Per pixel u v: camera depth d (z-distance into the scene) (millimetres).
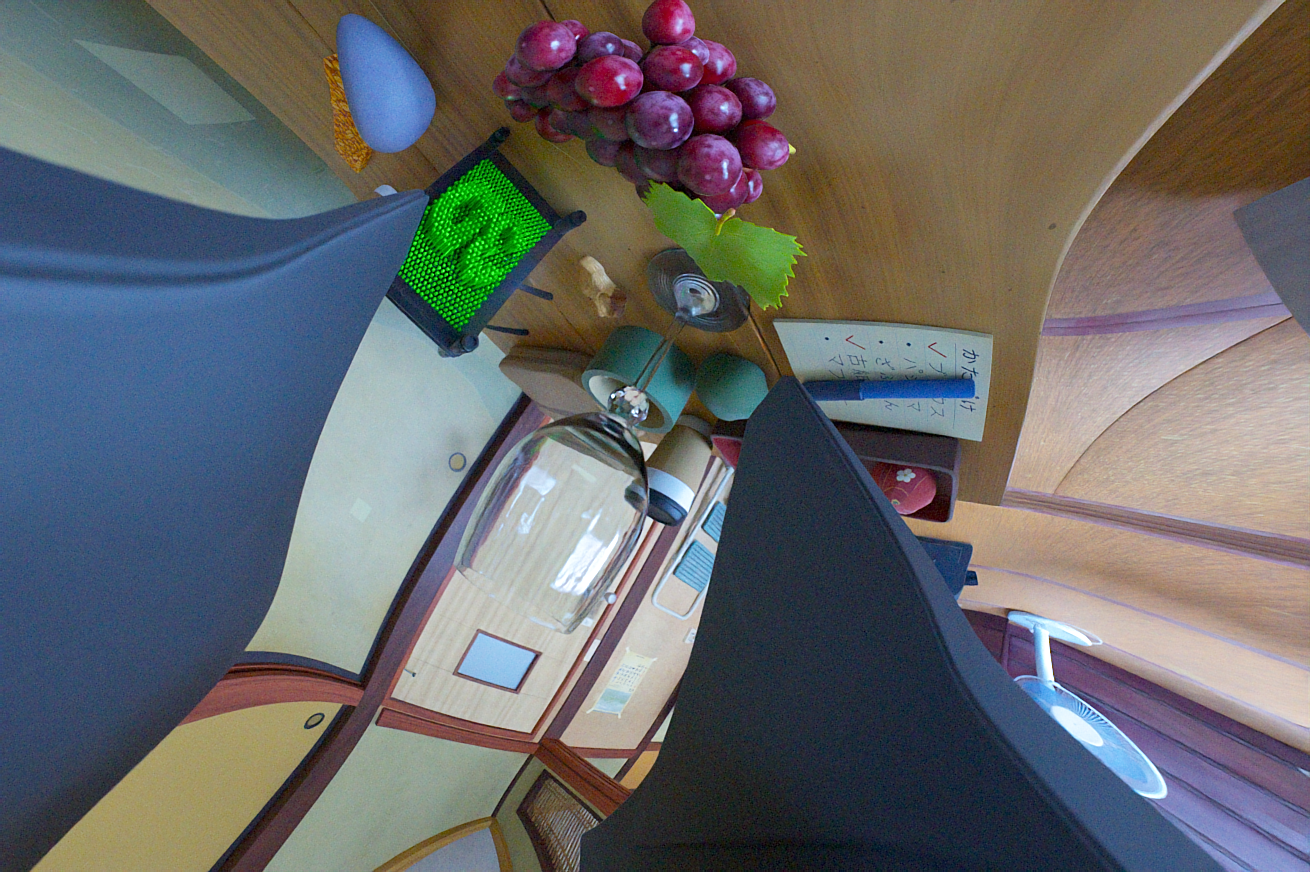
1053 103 101
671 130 116
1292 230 450
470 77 194
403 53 174
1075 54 96
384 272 51
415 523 1290
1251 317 583
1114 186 504
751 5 112
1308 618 1108
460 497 1394
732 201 148
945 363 220
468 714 1386
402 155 292
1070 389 772
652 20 92
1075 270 589
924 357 227
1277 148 472
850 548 51
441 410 1332
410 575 1277
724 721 56
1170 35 93
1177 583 1185
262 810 940
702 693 63
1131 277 572
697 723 60
